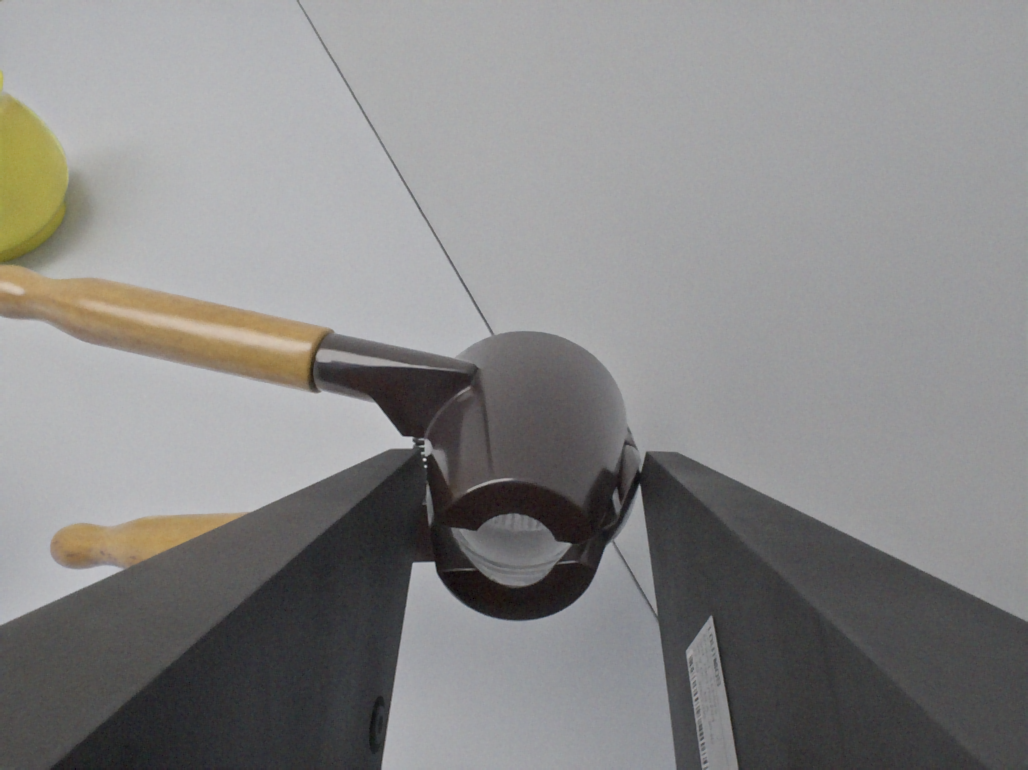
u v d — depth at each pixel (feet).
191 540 0.195
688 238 0.411
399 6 0.795
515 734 0.717
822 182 0.286
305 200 1.185
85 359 0.979
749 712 0.182
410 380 0.396
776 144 0.304
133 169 1.231
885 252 0.268
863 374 0.310
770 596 0.171
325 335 0.414
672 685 0.289
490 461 0.314
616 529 0.346
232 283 1.071
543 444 0.326
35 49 1.508
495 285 0.901
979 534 0.271
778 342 0.366
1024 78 0.181
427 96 0.842
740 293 0.382
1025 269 0.208
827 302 0.315
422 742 0.709
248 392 0.955
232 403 0.944
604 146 0.464
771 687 0.166
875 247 0.272
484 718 0.726
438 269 1.098
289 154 1.258
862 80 0.242
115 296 0.423
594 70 0.432
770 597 0.171
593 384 0.415
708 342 0.439
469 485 0.305
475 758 0.702
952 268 0.238
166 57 1.464
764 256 0.347
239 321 0.411
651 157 0.413
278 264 1.096
